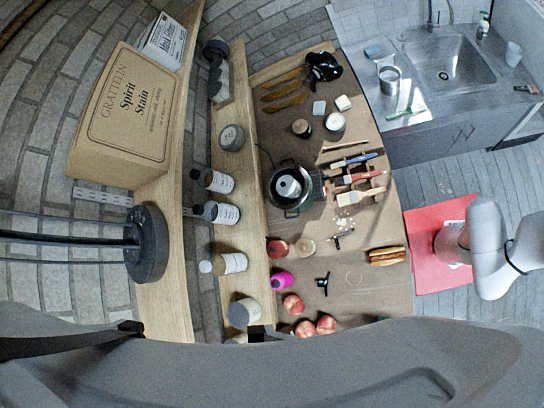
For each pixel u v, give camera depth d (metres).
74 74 0.317
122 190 0.448
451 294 1.148
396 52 0.767
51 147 0.282
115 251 0.402
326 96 0.956
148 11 0.535
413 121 0.722
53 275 0.255
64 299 0.262
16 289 0.170
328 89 0.955
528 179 0.828
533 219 0.170
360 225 0.808
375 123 0.820
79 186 0.345
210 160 0.783
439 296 1.200
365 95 0.843
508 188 0.960
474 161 1.159
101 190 0.395
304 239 0.834
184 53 0.469
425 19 0.622
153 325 0.361
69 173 0.296
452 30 0.580
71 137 0.329
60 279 0.267
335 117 0.879
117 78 0.283
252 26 0.789
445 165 1.303
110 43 0.406
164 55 0.406
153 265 0.321
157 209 0.373
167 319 0.336
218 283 0.682
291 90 1.043
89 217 0.359
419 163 1.299
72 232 0.316
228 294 0.638
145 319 0.379
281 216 0.996
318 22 0.779
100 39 0.370
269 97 1.113
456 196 1.235
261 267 0.592
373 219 0.784
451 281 0.570
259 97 1.178
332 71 0.815
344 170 0.871
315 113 0.964
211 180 0.612
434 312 1.193
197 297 0.587
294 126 0.928
